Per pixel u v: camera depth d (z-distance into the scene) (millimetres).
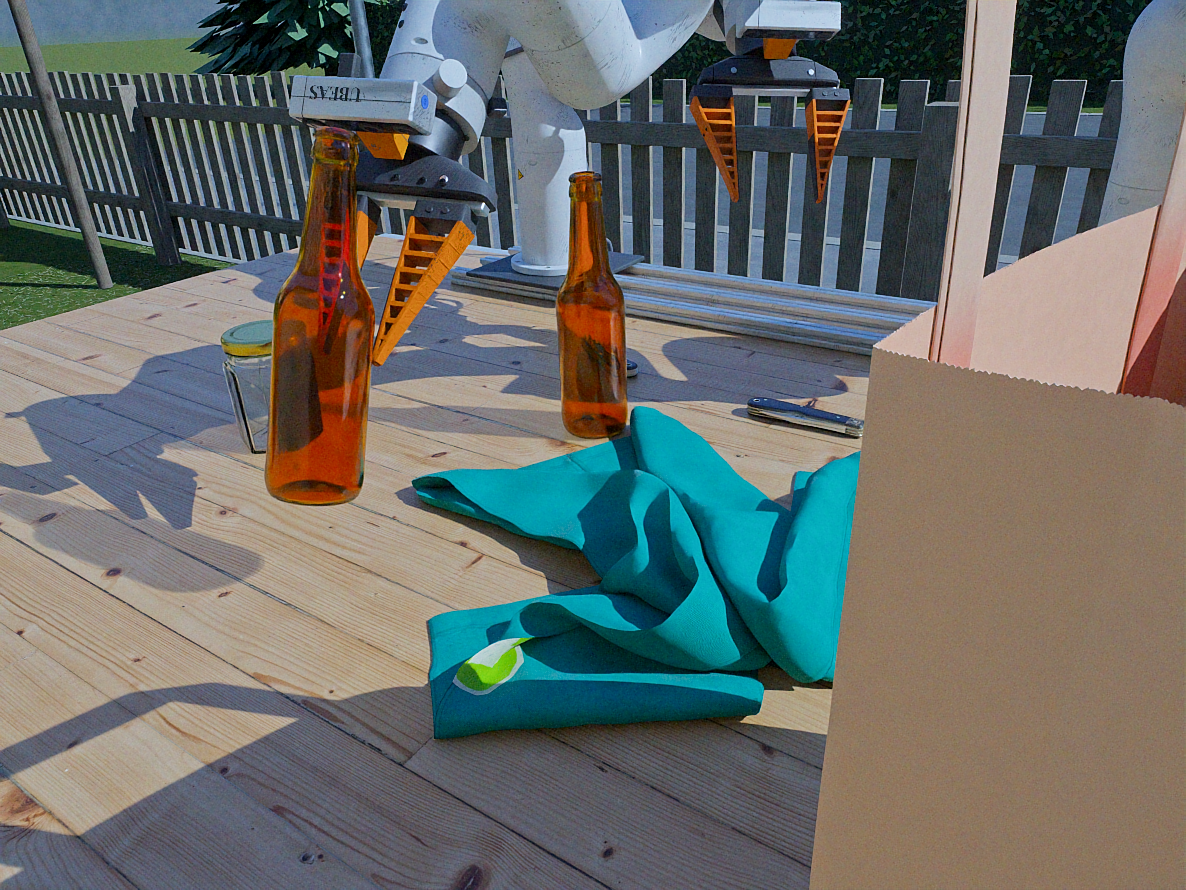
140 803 426
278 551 622
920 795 204
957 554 176
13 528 667
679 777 426
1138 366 295
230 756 451
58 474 745
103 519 673
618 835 398
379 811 415
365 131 538
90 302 4106
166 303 1191
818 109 844
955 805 197
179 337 1059
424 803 418
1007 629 174
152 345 1036
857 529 191
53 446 795
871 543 189
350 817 413
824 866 240
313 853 396
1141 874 167
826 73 829
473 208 556
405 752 448
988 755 187
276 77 3771
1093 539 158
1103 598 160
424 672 501
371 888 379
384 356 553
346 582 585
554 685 464
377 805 418
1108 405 149
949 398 164
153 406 870
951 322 199
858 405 803
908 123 2376
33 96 5005
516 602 553
